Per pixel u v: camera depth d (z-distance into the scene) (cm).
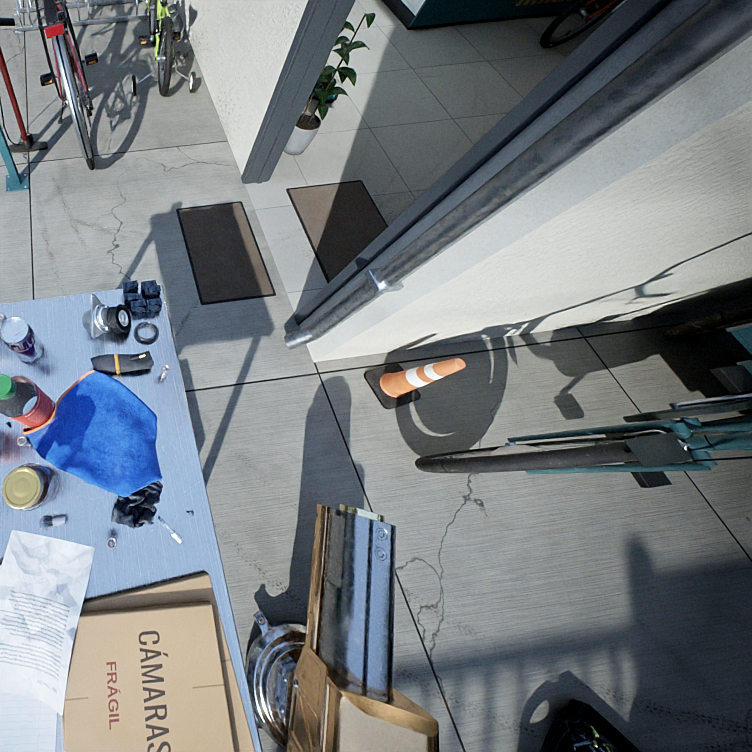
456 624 113.8
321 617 93.0
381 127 212.6
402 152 203.4
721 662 108.6
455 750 101.9
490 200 69.9
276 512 128.2
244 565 121.6
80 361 64.4
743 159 56.7
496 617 114.3
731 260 101.4
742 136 51.4
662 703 105.0
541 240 73.7
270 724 101.0
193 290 167.9
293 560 121.9
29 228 185.8
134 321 67.5
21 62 248.5
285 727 98.5
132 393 60.6
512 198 67.7
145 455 54.1
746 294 142.2
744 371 107.6
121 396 60.9
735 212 73.6
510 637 112.1
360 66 238.3
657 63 47.4
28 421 49.2
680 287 120.2
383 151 204.1
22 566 50.9
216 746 41.1
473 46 245.1
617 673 108.0
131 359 60.1
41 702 45.0
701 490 128.2
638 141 54.6
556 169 61.3
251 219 185.2
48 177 201.0
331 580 93.1
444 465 106.8
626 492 128.5
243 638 113.4
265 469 134.3
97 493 55.2
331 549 96.3
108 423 58.3
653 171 56.4
